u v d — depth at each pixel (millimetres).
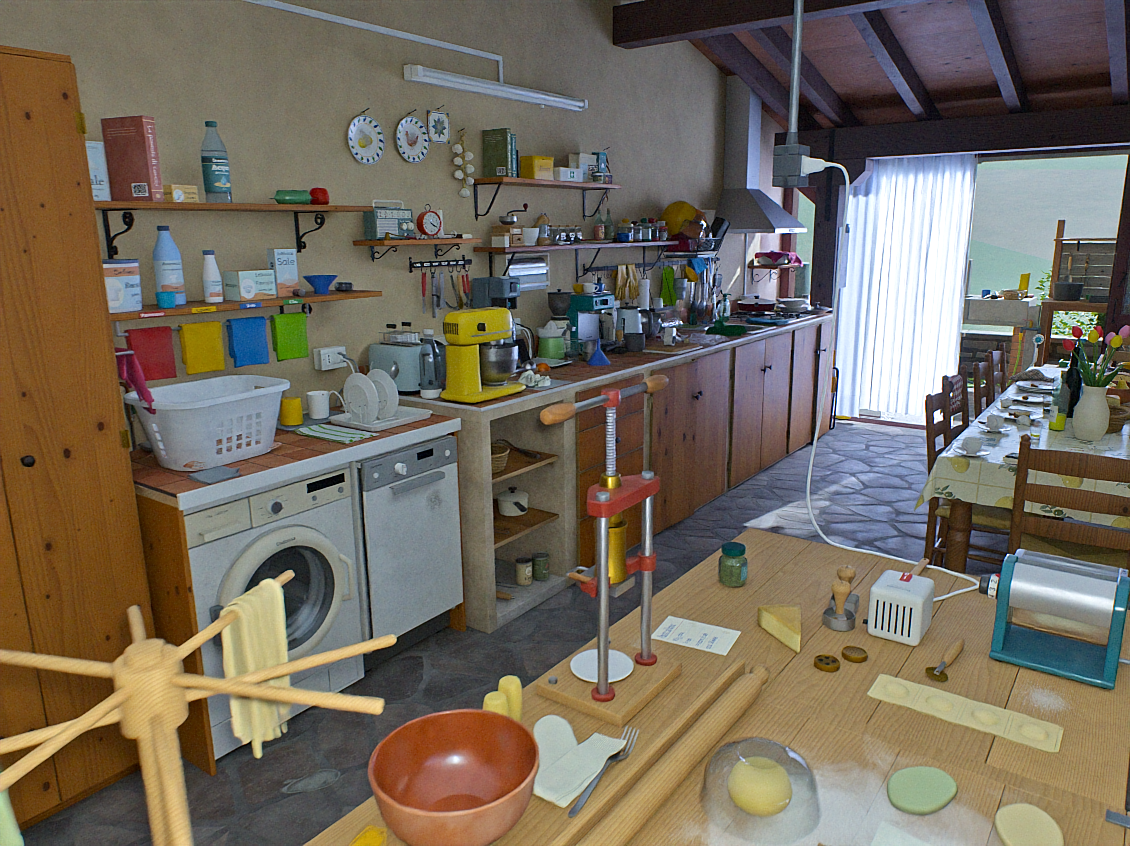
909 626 1511
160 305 2541
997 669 1441
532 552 3737
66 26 2392
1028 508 2772
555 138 4295
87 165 2072
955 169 5915
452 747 1163
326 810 2273
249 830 2201
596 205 4672
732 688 1277
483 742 1161
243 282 2772
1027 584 1442
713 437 4656
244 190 2911
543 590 3522
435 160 3632
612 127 4702
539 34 4087
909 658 1482
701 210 5444
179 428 2354
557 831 1066
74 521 2156
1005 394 3964
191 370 2597
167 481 2325
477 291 3862
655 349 4357
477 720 1162
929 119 5723
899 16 4619
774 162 1876
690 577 1836
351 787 2365
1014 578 1456
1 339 1967
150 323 2701
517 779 1114
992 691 1374
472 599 3268
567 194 4439
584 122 4481
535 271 4185
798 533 4280
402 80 3424
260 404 2527
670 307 5277
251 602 759
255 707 765
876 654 1497
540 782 1143
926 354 6245
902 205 6153
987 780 1121
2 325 1965
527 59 4039
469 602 3282
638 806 1024
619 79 4699
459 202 3783
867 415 6902
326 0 3083
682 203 5136
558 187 4276
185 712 658
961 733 1261
